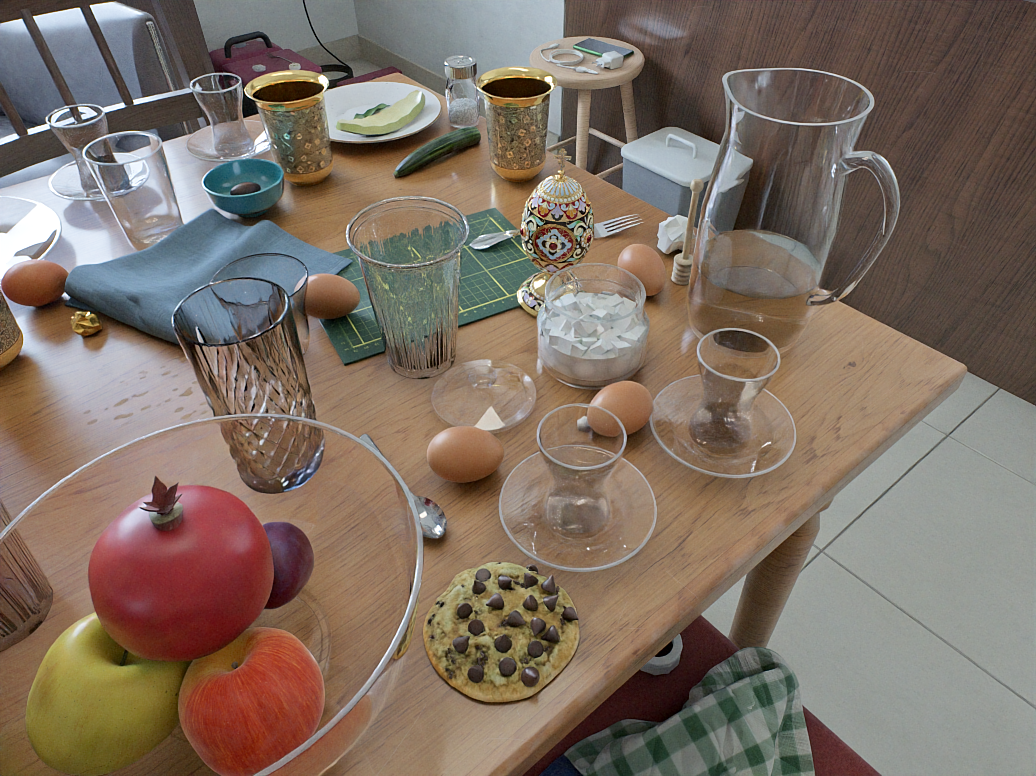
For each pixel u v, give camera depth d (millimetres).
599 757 670
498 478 585
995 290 1642
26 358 694
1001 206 1558
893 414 630
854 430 617
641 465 593
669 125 2121
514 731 446
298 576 469
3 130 1627
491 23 2511
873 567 1396
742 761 641
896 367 671
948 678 1246
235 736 376
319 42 3056
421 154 935
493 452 565
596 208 875
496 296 751
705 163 1888
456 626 481
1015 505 1495
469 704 458
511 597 494
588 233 669
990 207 1575
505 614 486
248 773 387
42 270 728
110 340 712
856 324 715
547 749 458
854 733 1183
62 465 601
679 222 784
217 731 376
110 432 626
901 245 1756
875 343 695
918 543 1433
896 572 1388
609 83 1929
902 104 1616
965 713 1206
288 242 809
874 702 1218
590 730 731
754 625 945
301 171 895
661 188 1906
